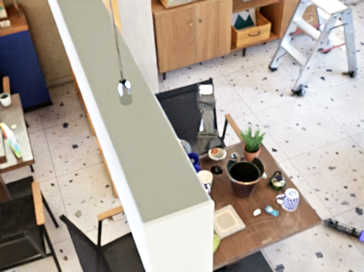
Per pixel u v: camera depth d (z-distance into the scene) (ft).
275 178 8.153
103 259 8.527
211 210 0.922
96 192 11.434
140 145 1.028
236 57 15.195
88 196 11.356
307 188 11.215
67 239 10.502
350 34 12.981
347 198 10.948
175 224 0.906
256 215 7.835
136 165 0.986
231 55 15.289
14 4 11.721
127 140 1.041
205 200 0.913
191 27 13.332
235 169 8.126
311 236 10.259
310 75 14.337
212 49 14.198
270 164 8.633
